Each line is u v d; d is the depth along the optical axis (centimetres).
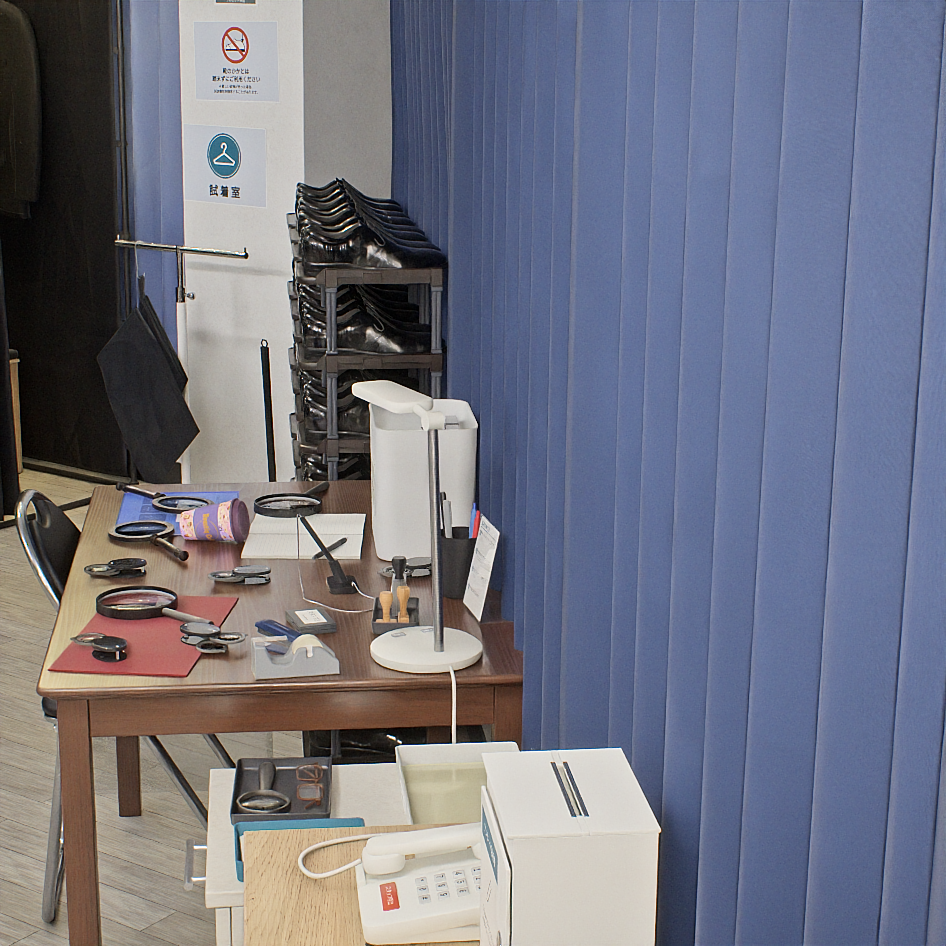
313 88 540.7
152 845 409.9
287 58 538.2
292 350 540.2
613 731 227.7
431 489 299.9
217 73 553.2
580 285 236.5
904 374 131.2
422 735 450.7
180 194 655.6
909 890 124.4
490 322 347.1
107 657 306.1
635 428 217.6
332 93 547.8
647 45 207.7
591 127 230.4
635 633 222.8
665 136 194.6
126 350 563.3
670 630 192.3
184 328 550.1
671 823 195.9
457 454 355.1
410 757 291.5
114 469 694.3
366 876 228.4
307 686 298.1
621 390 218.3
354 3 549.9
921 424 118.8
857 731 138.3
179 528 379.5
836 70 144.2
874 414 133.1
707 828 177.6
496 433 336.6
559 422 269.6
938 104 126.5
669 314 198.2
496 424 336.2
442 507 340.0
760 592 156.5
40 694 294.2
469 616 329.2
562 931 188.2
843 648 138.0
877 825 138.7
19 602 569.0
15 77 674.5
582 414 239.3
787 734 157.4
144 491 399.9
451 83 401.0
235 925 253.0
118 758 419.9
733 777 174.5
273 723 302.6
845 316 134.1
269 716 302.3
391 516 357.1
